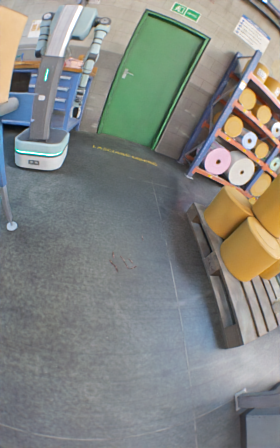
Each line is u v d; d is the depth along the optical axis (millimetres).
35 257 724
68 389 378
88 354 522
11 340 418
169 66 1570
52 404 300
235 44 1111
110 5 744
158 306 801
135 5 773
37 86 704
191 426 334
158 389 482
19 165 1065
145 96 1911
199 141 2384
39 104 805
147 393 458
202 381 542
